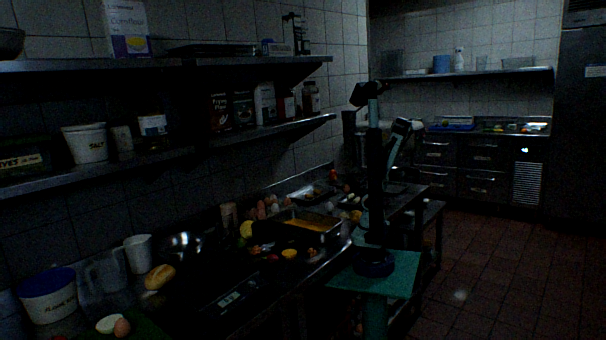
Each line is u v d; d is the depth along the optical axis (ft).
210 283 3.741
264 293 3.746
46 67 2.959
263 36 6.109
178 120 5.034
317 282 7.686
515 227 11.014
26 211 3.750
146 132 3.950
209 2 5.214
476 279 8.525
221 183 5.749
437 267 9.086
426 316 7.396
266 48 5.103
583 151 9.584
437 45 13.757
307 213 5.381
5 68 2.752
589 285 7.908
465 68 13.336
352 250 4.697
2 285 3.652
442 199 13.887
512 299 7.682
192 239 4.890
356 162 6.885
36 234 3.841
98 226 4.337
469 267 9.053
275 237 5.071
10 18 3.481
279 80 6.542
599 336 6.441
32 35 3.639
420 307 7.402
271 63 5.018
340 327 5.968
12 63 2.782
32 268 3.844
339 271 4.653
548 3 11.289
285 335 3.934
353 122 6.826
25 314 3.682
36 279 3.641
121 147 4.021
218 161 5.655
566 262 8.884
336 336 5.750
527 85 12.221
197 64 4.077
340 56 7.950
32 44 3.641
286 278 3.999
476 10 12.613
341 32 7.883
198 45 4.192
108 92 4.266
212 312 3.343
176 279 4.152
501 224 11.310
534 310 7.280
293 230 4.958
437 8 13.411
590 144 9.449
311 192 6.879
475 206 12.923
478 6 12.542
